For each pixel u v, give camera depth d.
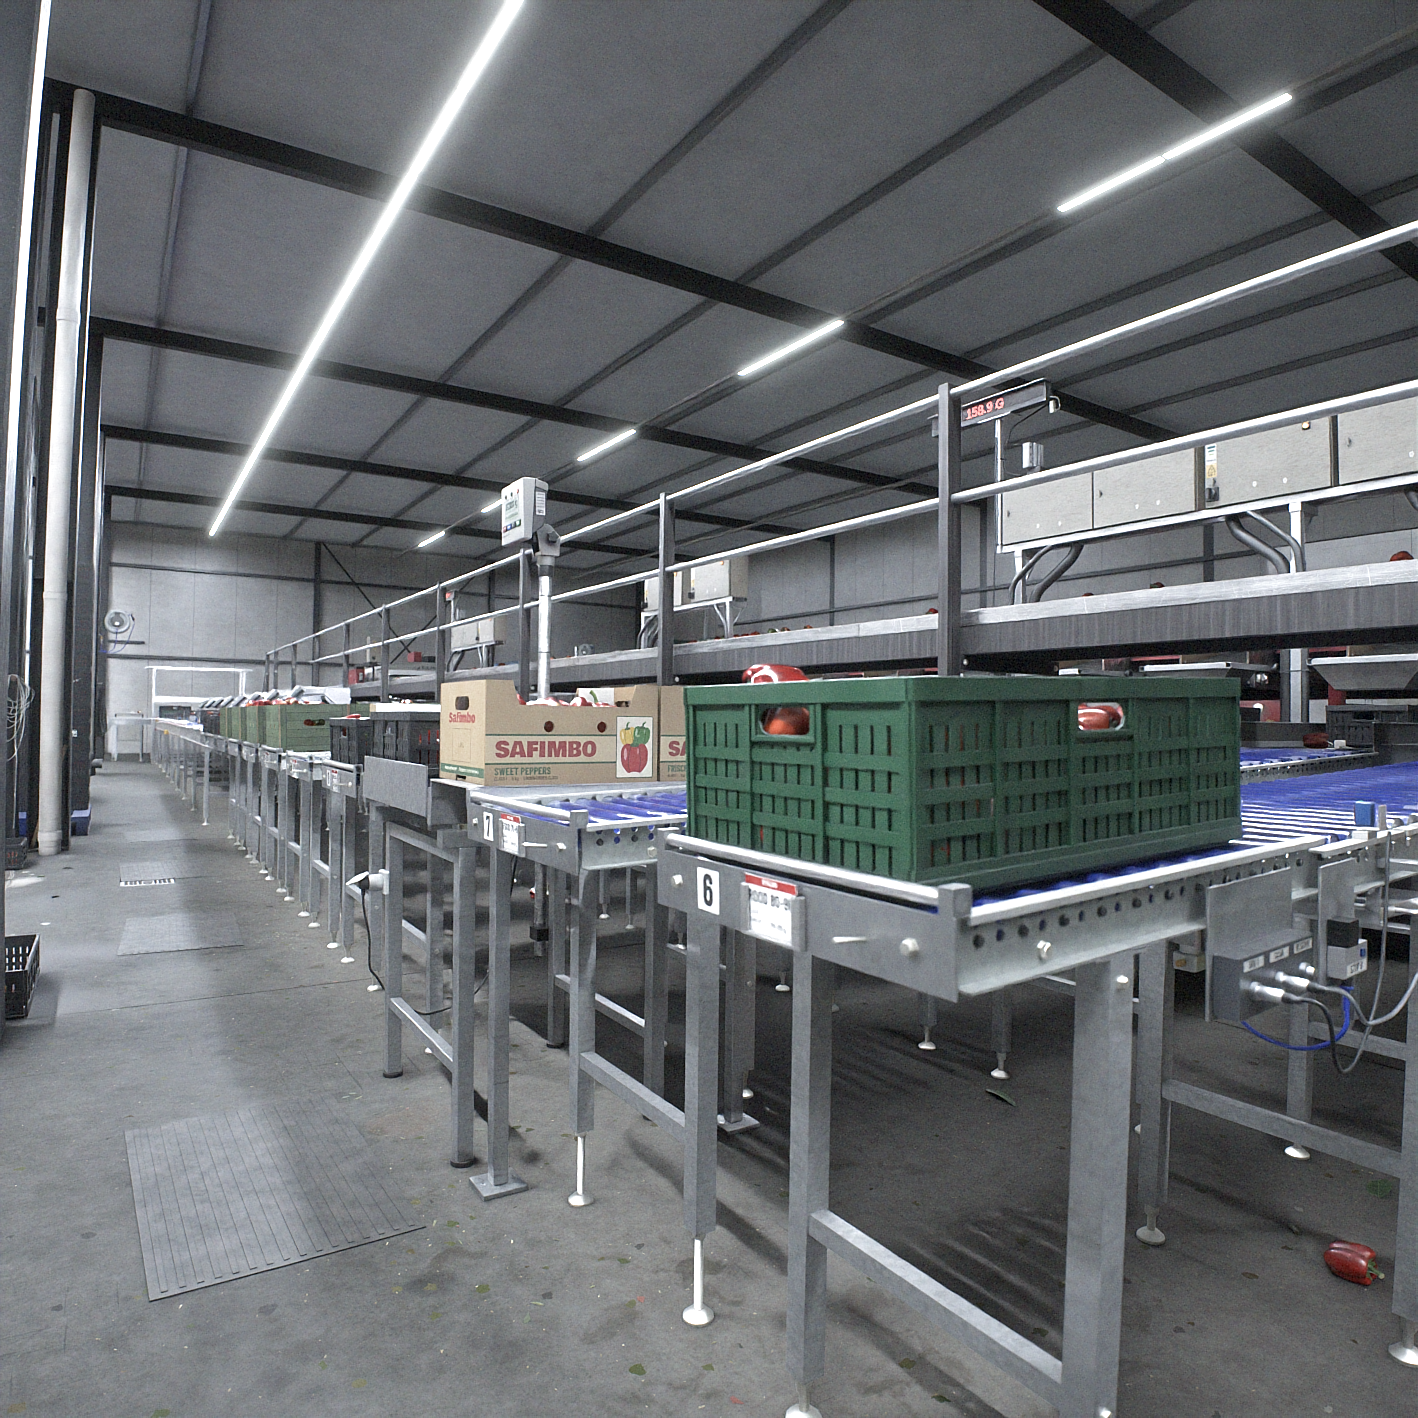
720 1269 1.697
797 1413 1.303
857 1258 1.205
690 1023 1.554
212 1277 1.615
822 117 7.393
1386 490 3.834
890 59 6.687
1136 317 10.940
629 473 18.544
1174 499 4.512
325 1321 1.511
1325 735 3.293
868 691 0.895
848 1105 2.460
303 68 6.803
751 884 1.018
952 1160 2.142
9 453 2.738
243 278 10.232
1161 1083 1.775
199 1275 1.615
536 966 3.830
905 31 6.392
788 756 1.008
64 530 6.511
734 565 7.824
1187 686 1.098
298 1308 1.543
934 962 0.802
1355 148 7.455
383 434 16.073
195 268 9.974
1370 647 3.917
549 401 14.352
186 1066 2.626
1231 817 1.167
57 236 6.761
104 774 15.157
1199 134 6.879
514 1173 2.032
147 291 10.507
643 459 17.531
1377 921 1.266
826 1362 1.439
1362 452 3.794
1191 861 1.082
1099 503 4.867
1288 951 1.041
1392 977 3.690
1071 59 6.606
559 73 6.899
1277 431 4.093
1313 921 2.130
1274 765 2.603
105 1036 2.844
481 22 6.355
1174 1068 2.719
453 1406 1.325
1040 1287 1.637
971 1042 2.960
